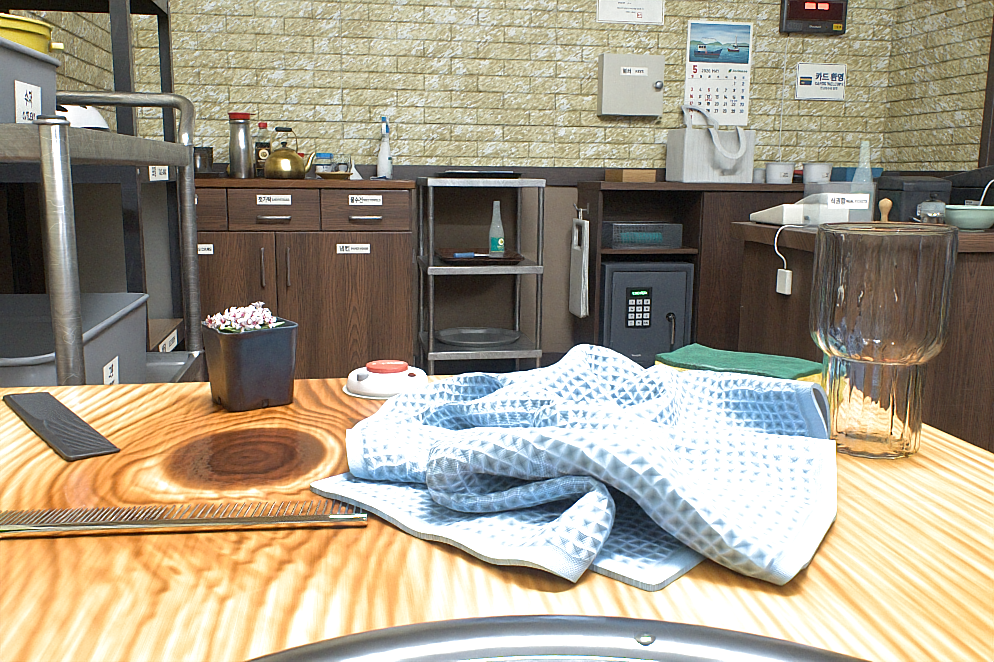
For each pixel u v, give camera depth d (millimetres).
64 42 2596
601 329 3669
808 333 2173
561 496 395
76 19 2720
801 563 355
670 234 3797
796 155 4017
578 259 3695
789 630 323
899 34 3938
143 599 341
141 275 1725
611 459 376
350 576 362
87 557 378
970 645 314
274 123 3615
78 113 1794
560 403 445
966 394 2226
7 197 2052
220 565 371
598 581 360
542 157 3828
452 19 3661
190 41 3508
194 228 1490
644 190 3887
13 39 1228
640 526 408
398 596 346
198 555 381
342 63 3620
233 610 333
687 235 3771
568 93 3798
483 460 399
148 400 634
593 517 368
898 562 381
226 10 3510
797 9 3851
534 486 392
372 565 373
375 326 3343
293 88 3608
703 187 3567
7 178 1657
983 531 415
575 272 3744
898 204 2415
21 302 1357
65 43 2605
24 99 890
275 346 610
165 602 339
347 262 3284
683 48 3848
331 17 3582
